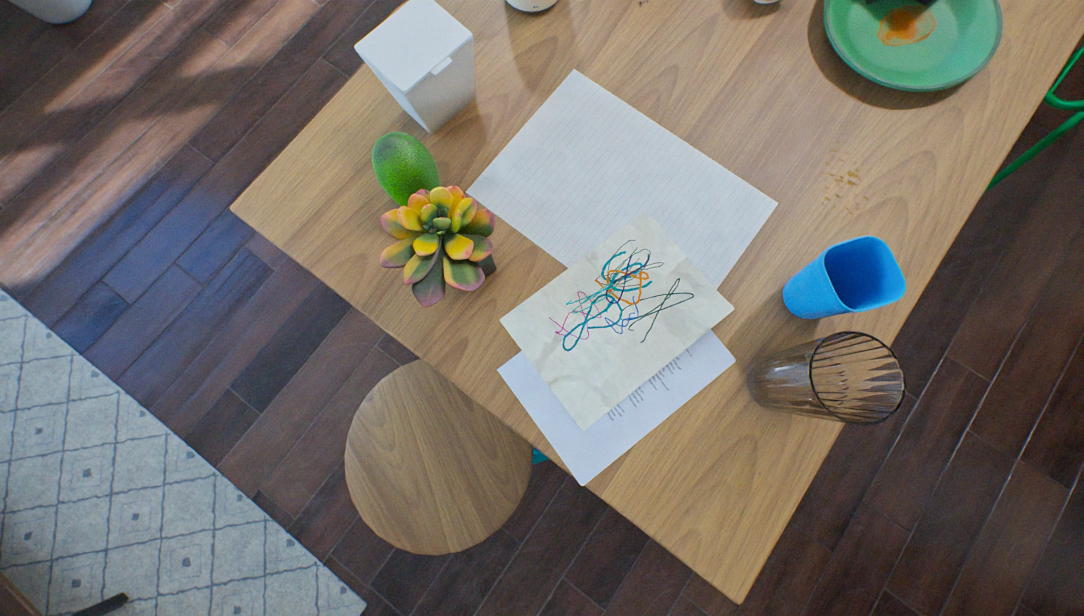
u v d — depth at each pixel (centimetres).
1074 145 135.8
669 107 55.0
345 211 52.6
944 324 125.0
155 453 119.7
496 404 47.6
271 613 111.3
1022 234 130.2
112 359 125.8
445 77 47.7
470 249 40.1
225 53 146.7
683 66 56.2
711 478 45.8
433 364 48.7
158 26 149.0
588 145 54.0
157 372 124.8
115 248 132.8
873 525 114.4
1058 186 133.2
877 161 53.1
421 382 78.0
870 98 54.9
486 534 72.7
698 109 54.9
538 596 111.7
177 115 142.0
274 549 114.3
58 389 123.7
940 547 113.2
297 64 145.6
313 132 54.9
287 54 146.4
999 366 122.4
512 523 115.4
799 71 55.8
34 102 143.3
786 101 54.9
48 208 135.7
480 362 48.6
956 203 51.8
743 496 45.4
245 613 111.4
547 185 52.9
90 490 118.1
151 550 114.8
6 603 99.2
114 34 148.5
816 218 51.7
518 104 55.3
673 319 49.2
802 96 55.1
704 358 48.3
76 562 114.5
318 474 118.5
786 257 50.7
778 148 53.6
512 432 76.0
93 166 138.5
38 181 137.6
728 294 49.9
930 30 56.2
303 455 119.6
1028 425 119.2
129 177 137.6
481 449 75.7
